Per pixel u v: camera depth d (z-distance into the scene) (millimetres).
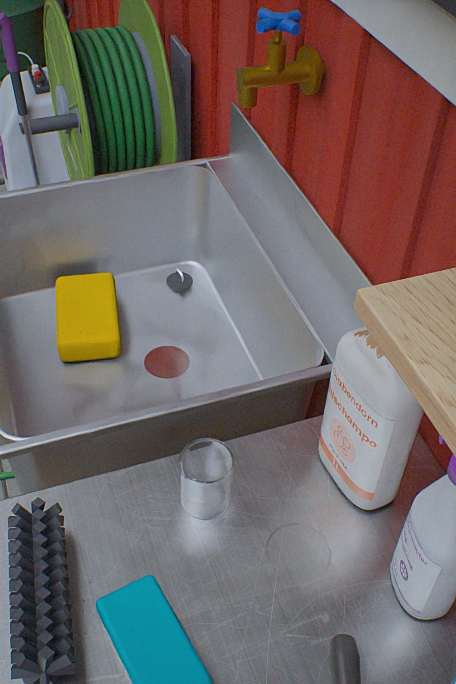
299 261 1113
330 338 1000
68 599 698
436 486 648
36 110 2315
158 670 643
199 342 1270
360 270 947
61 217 1270
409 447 752
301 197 1065
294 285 1074
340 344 745
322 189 1011
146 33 1367
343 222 1005
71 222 1282
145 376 1212
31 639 667
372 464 757
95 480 834
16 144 2368
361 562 772
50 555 731
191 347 1261
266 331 1166
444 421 447
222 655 700
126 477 838
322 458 851
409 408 700
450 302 513
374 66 844
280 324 1108
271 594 745
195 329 1292
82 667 688
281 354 1125
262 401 977
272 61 924
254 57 1169
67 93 1402
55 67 1479
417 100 754
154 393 1187
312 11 954
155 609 682
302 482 840
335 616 730
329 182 986
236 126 1254
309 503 821
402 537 714
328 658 700
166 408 907
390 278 889
